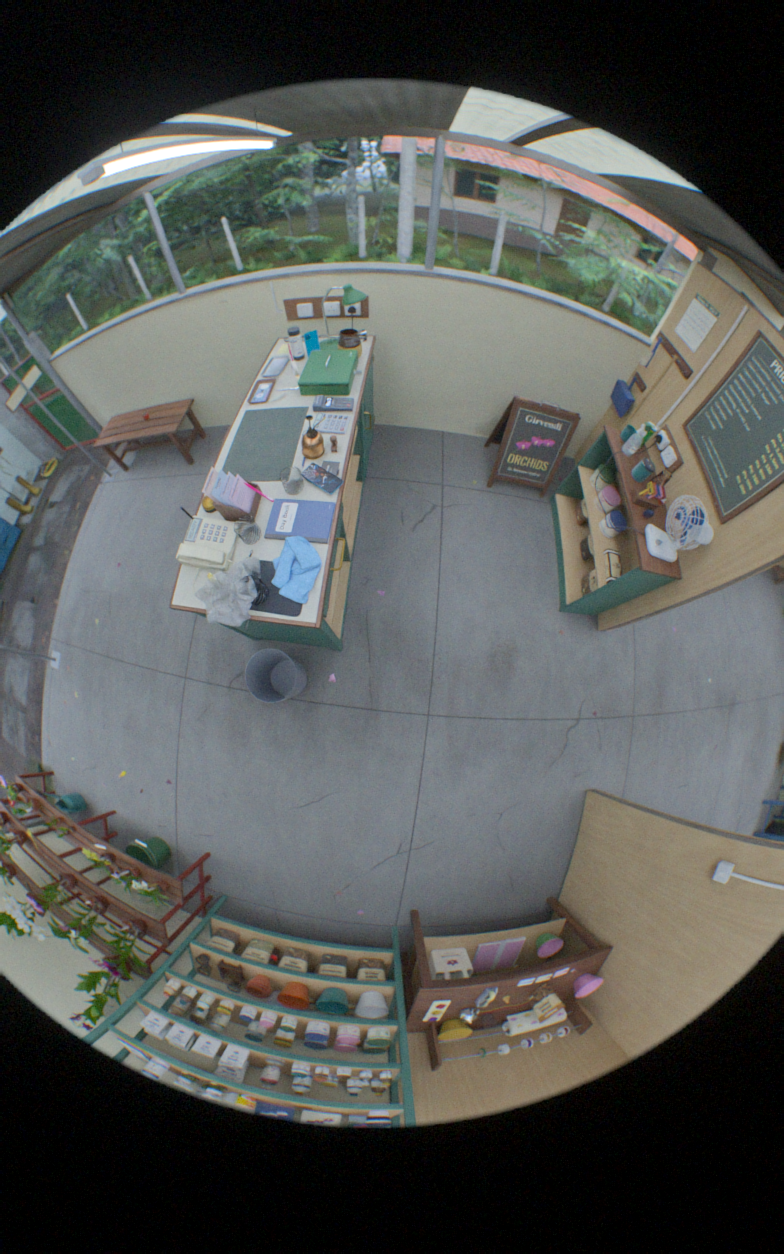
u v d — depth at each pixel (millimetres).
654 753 1698
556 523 2104
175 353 1605
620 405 1470
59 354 1201
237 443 1274
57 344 3915
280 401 1343
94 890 865
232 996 588
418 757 1778
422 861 1597
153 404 2081
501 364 1641
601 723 1788
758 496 600
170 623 1991
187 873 1267
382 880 1562
